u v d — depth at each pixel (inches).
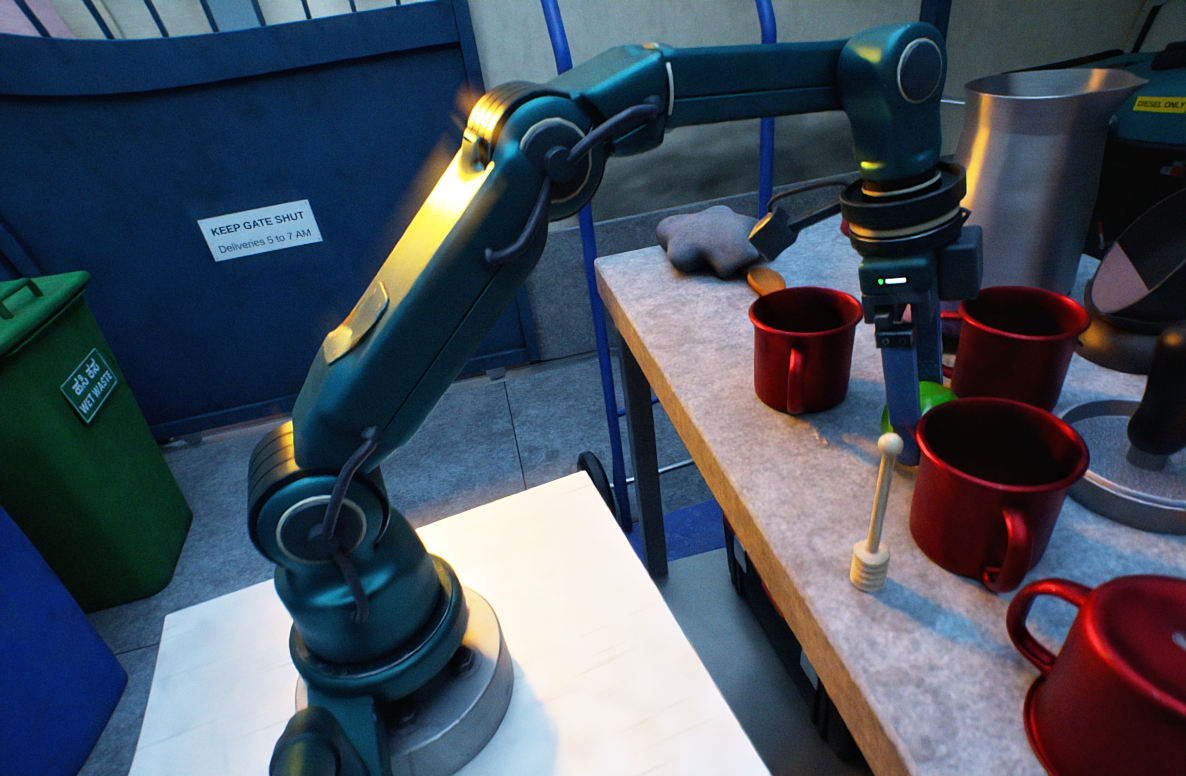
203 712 20.00
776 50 13.84
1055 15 82.90
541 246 13.09
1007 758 12.23
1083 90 24.76
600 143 12.87
